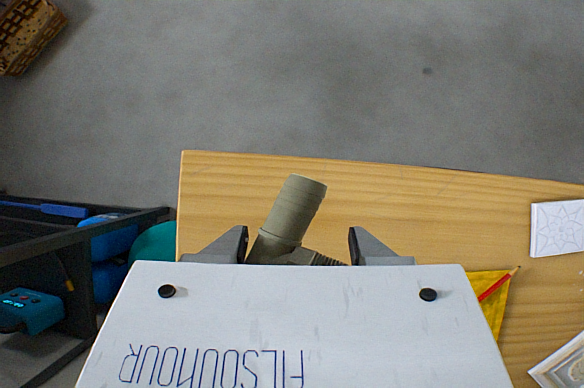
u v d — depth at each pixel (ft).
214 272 0.396
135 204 4.316
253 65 3.974
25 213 4.082
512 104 3.735
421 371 0.277
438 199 1.101
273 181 1.143
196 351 0.301
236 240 0.531
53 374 2.117
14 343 2.449
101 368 0.276
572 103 3.639
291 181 0.550
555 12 3.492
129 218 3.305
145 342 0.307
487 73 3.720
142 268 0.399
